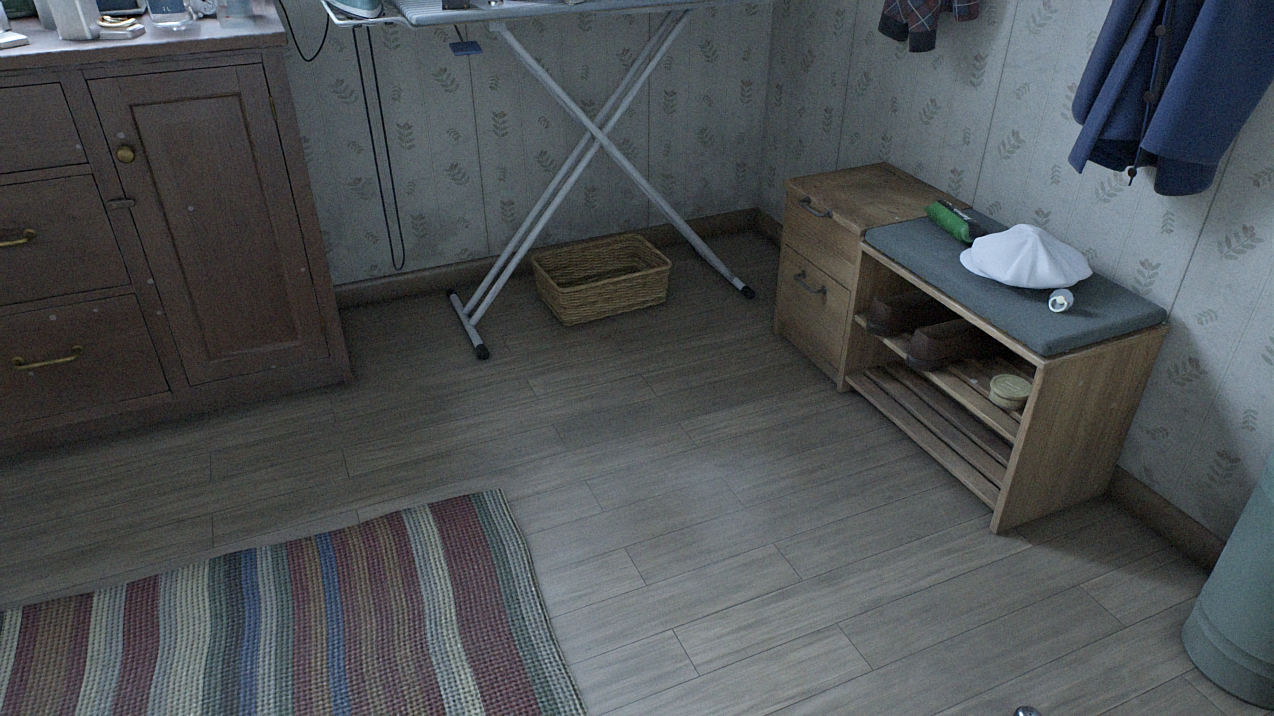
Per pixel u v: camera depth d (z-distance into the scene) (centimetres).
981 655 148.1
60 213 169.5
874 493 182.7
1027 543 170.4
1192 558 166.9
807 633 152.0
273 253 191.1
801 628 152.9
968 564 165.7
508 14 186.3
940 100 204.0
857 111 233.4
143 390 193.7
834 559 166.8
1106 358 157.3
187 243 182.4
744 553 168.1
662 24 223.7
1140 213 162.7
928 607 156.9
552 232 266.9
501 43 232.2
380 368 222.9
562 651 148.7
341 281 247.0
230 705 139.1
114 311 182.7
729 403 210.0
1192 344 158.8
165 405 202.0
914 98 212.0
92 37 162.5
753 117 275.9
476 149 243.9
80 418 190.9
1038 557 167.3
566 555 167.7
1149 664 146.6
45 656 147.0
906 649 149.1
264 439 198.1
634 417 205.2
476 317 236.0
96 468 189.5
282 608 155.9
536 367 223.3
